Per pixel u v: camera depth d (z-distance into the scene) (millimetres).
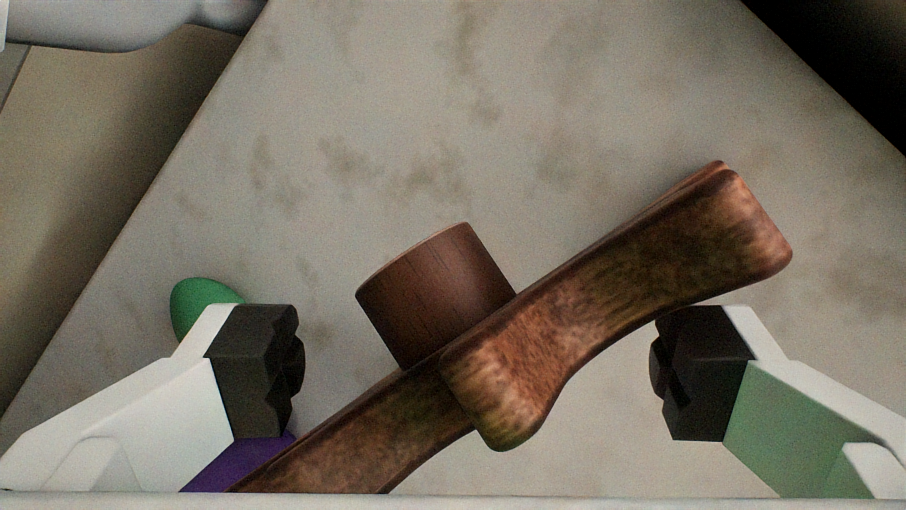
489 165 197
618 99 178
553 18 181
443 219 206
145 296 267
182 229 252
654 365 105
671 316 96
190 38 277
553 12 180
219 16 224
